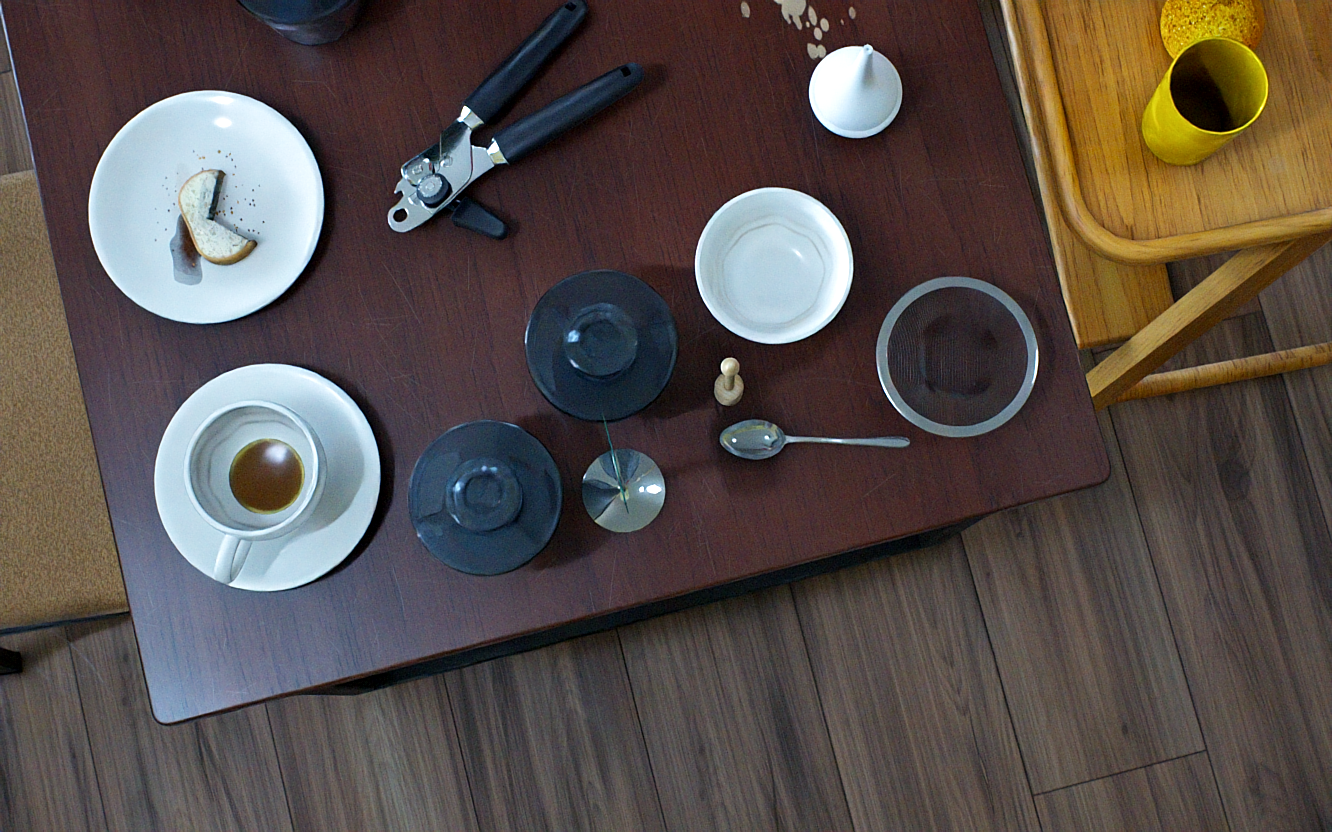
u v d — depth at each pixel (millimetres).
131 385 1418
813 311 1390
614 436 1408
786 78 1442
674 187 1432
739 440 1404
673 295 1421
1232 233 1431
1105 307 1855
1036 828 2101
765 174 1433
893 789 2109
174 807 2117
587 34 1449
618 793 2113
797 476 1402
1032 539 2143
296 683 1387
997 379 1410
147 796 2119
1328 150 1451
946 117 1436
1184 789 2105
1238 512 2144
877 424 1407
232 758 2123
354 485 1392
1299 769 2106
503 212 1431
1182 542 2140
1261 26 1443
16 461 1705
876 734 2117
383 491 1405
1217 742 2111
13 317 1722
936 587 2137
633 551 1397
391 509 1403
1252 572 2135
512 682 2130
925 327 1416
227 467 1387
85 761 2125
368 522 1382
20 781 2123
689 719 2122
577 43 1448
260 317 1423
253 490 1386
